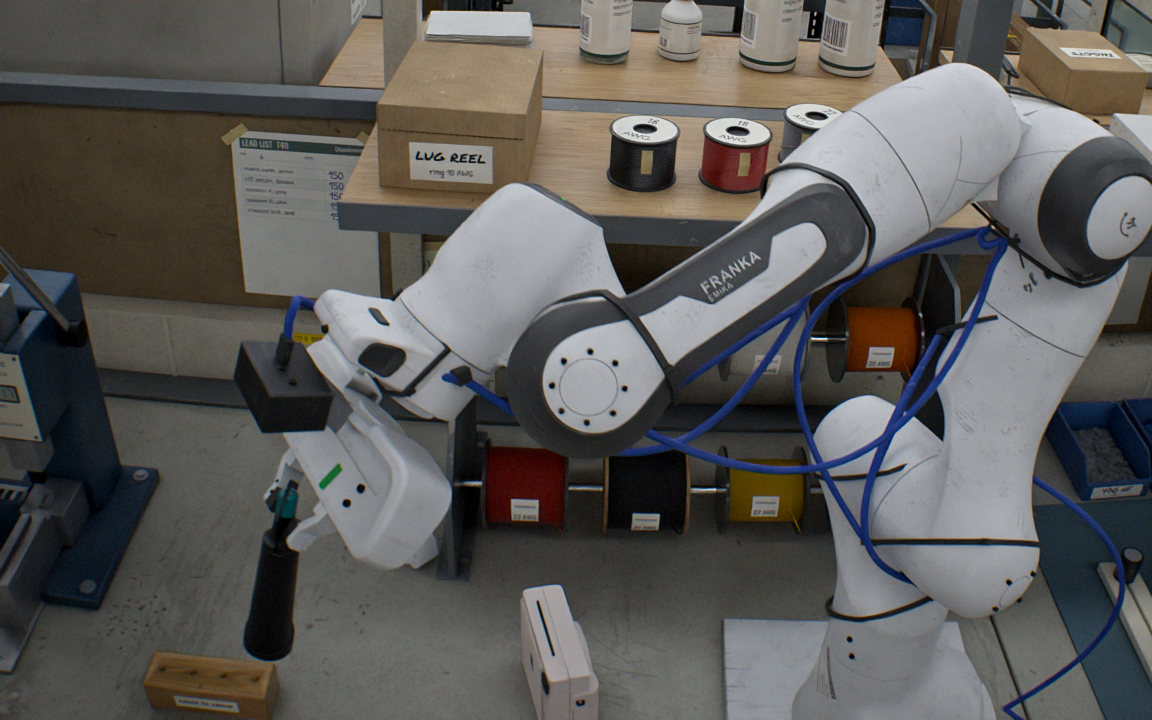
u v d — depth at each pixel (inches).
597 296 27.01
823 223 28.01
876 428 37.69
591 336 25.87
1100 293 34.04
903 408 36.73
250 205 56.34
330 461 28.54
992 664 45.82
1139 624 47.37
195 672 39.49
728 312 26.92
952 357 34.28
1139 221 30.33
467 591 47.62
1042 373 34.14
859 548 37.65
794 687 43.66
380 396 30.90
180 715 38.76
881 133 30.21
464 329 28.67
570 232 29.44
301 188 56.16
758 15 61.17
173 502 49.98
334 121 54.84
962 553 33.10
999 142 30.69
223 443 54.57
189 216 56.40
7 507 44.39
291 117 54.55
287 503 28.41
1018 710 43.37
